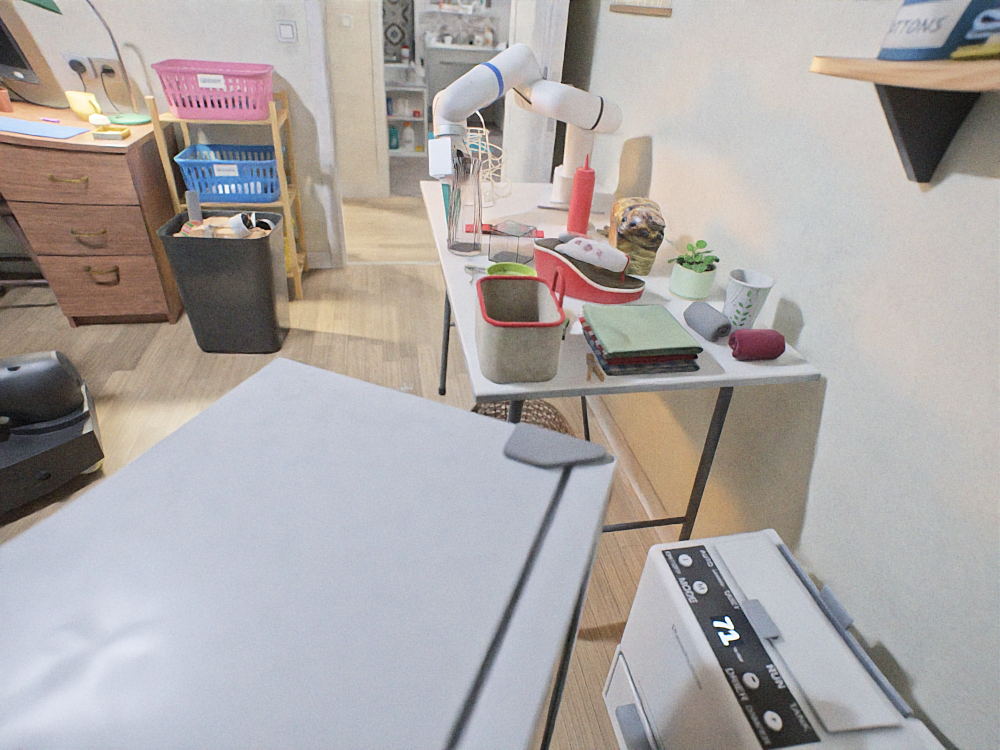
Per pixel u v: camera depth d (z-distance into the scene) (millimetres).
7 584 449
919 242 793
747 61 1140
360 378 2175
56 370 1543
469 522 526
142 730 368
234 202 2428
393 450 601
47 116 2217
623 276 1120
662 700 914
